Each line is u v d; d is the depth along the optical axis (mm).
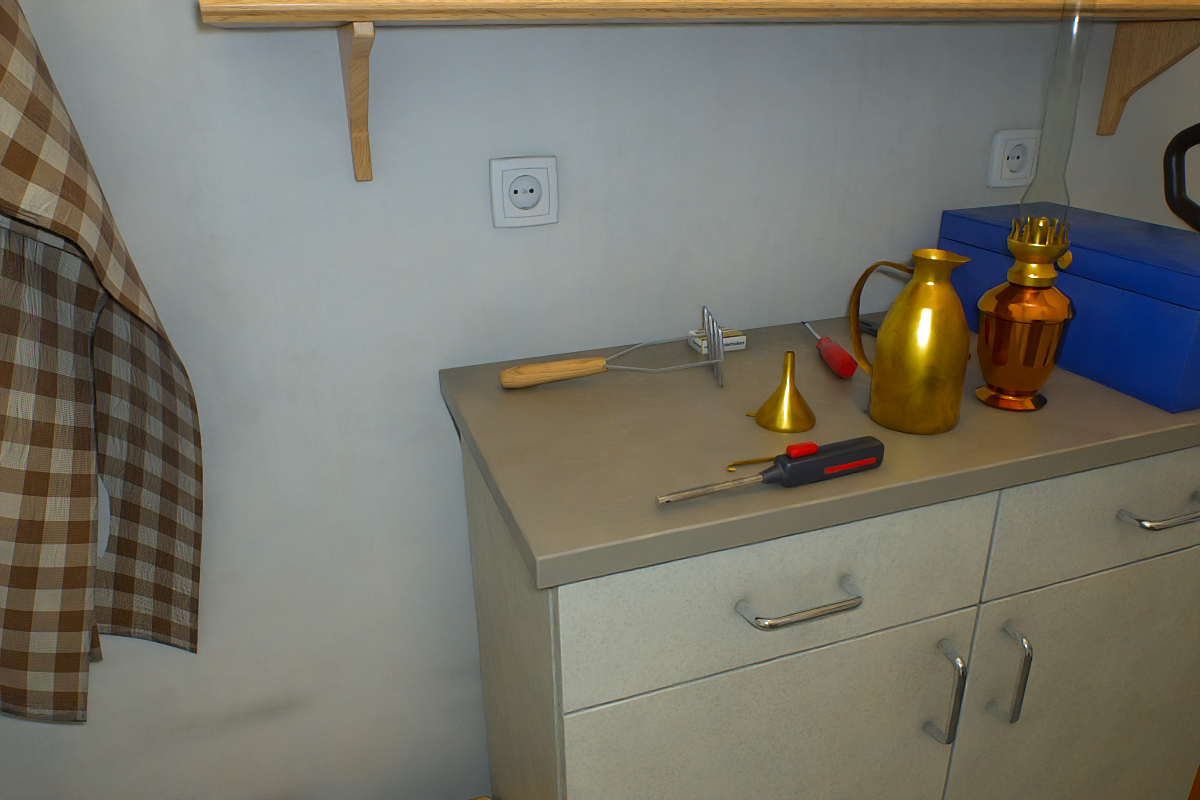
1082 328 976
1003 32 1154
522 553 704
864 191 1170
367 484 1080
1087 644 976
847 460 764
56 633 882
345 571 1113
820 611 758
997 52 1162
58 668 895
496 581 977
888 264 856
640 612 736
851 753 902
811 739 872
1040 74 1198
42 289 817
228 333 959
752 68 1054
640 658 755
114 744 1090
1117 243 967
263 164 909
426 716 1239
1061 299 856
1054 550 895
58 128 734
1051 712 1001
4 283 776
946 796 990
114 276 779
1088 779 1083
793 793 894
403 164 957
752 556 756
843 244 1190
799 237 1162
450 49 931
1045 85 1208
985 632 905
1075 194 1297
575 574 674
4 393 793
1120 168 1309
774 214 1136
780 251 1160
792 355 852
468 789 1315
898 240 1218
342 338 1004
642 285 1109
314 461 1046
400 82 926
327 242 960
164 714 1099
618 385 982
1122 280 919
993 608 895
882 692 883
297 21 668
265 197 922
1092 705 1025
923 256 840
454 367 1063
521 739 971
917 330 817
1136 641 1008
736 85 1055
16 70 698
